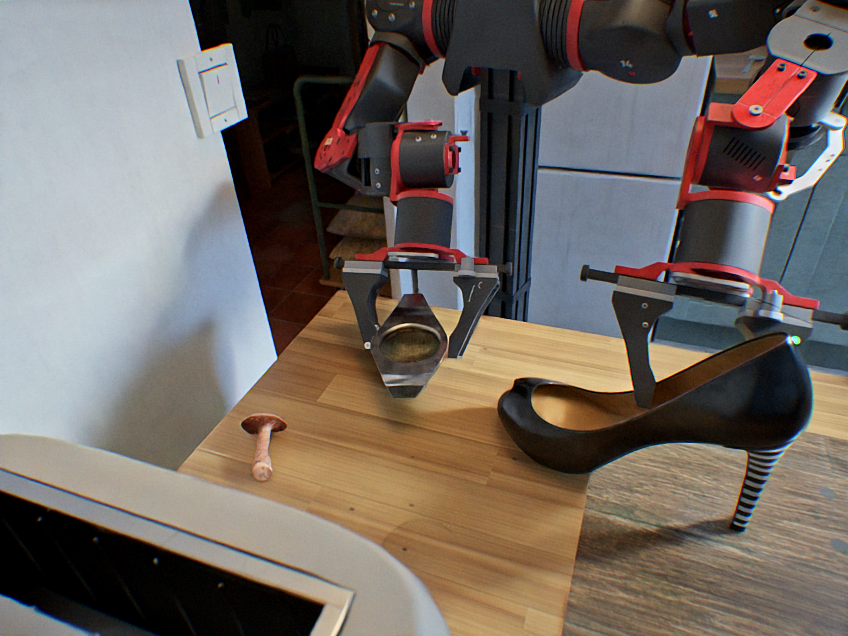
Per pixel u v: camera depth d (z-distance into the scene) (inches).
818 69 15.38
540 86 26.33
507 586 15.15
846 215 60.76
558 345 23.33
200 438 30.57
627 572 15.24
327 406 21.07
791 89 15.24
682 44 22.62
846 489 17.00
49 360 21.55
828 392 20.40
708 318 72.52
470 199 71.81
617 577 15.14
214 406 31.23
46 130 19.97
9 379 20.21
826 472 17.53
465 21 26.85
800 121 16.92
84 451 9.70
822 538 15.75
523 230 33.15
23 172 19.46
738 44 21.29
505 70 27.96
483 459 18.69
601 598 14.70
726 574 15.05
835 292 65.51
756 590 14.66
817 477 17.40
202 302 28.95
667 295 16.10
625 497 17.16
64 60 20.14
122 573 9.25
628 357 17.06
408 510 17.23
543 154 66.44
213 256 29.15
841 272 64.08
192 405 29.53
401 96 29.58
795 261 64.91
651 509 16.78
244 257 31.52
